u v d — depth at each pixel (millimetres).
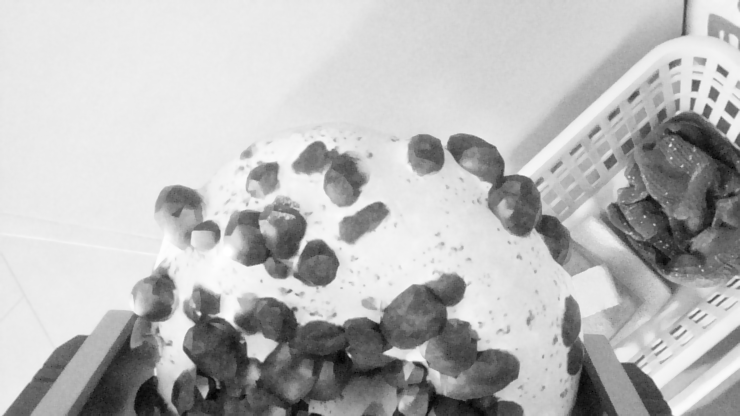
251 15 457
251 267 106
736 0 857
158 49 429
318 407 123
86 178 477
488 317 106
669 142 1060
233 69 487
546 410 114
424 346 106
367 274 104
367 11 533
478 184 111
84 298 1532
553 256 117
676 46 918
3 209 450
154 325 117
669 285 1108
